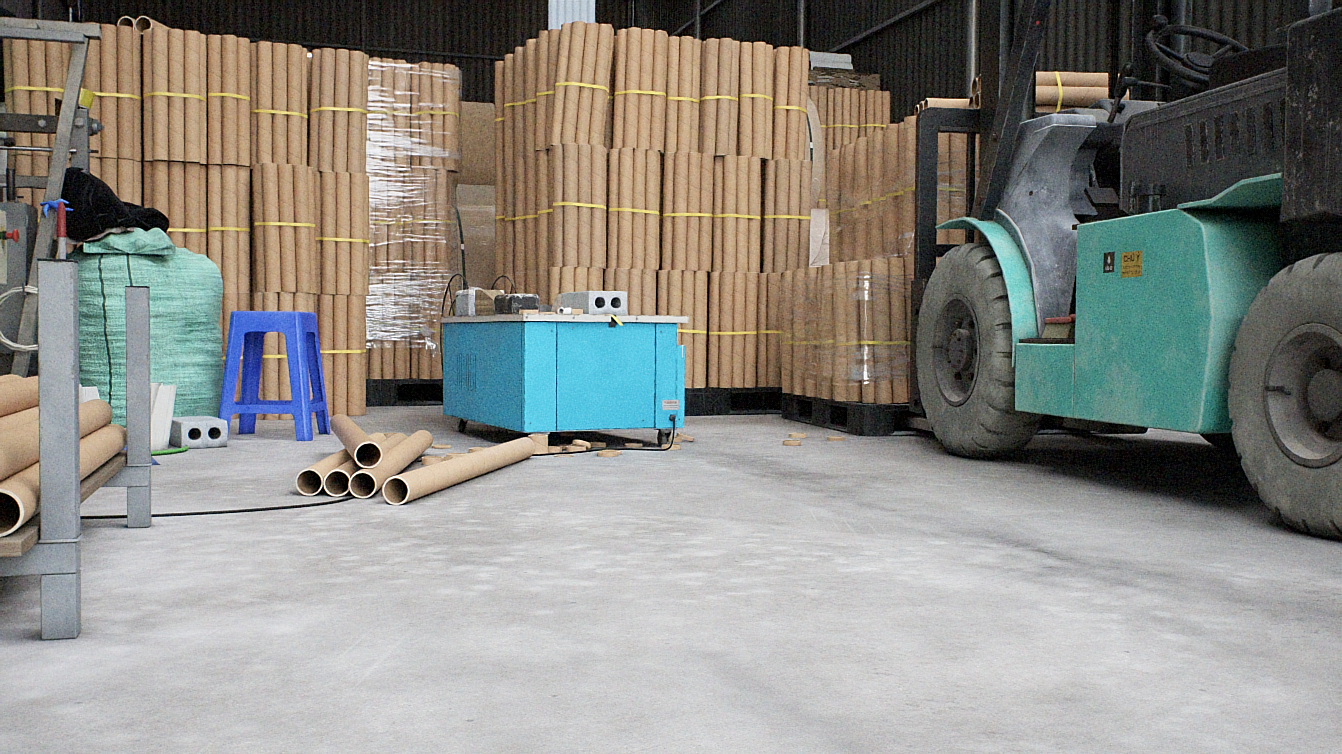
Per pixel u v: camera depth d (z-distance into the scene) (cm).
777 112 611.2
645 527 246.0
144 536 231.1
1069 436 481.1
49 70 519.2
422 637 155.6
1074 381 322.5
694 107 596.8
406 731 118.8
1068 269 356.7
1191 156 291.2
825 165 927.7
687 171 585.5
